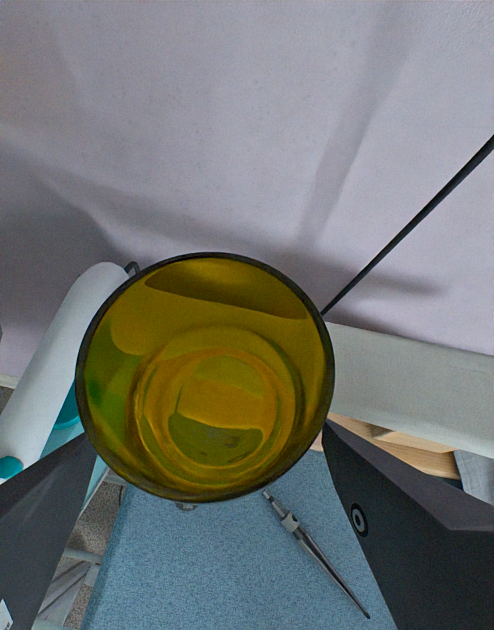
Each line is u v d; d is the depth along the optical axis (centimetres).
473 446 28.8
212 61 24.9
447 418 28.8
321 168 30.2
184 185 34.4
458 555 6.5
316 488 34.6
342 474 10.6
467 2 19.9
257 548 31.0
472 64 22.3
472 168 21.4
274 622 28.7
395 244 28.4
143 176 34.4
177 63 25.4
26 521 7.8
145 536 29.6
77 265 49.6
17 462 19.6
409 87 23.9
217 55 24.5
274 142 29.0
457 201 30.4
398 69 23.2
